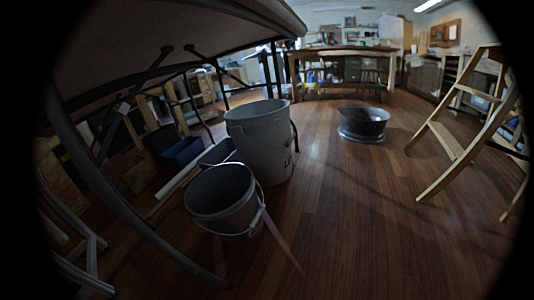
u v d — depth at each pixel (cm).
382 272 32.5
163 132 100.4
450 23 108.8
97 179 12.2
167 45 32.0
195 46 44.7
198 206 45.1
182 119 149.8
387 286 28.6
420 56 188.7
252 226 41.3
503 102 14.3
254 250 46.8
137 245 47.3
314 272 37.9
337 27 293.0
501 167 40.7
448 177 36.8
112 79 32.2
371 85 194.7
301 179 74.2
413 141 76.5
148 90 94.2
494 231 21.6
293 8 294.3
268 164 64.2
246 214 40.5
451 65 123.7
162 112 457.2
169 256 22.6
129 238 50.1
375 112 105.8
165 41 28.5
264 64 174.9
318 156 88.6
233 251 46.9
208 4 15.8
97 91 28.8
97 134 48.9
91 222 57.0
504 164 40.8
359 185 64.2
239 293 34.5
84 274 17.5
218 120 195.8
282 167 68.8
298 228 52.1
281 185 72.7
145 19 14.3
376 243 40.8
